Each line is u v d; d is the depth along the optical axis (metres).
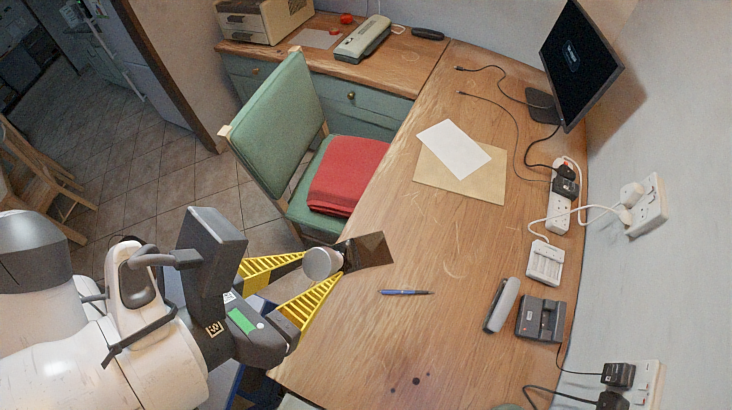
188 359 0.135
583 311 0.599
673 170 0.419
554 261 0.667
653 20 0.537
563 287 0.655
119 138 1.871
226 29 1.120
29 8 1.390
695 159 0.354
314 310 0.247
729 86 0.264
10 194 0.781
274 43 1.119
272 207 1.577
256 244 1.470
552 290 0.652
